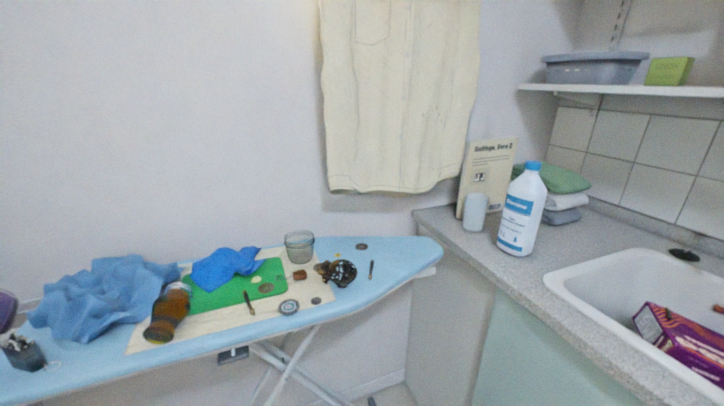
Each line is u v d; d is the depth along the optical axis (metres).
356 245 0.882
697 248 0.836
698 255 0.810
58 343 0.553
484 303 0.829
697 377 0.469
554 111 1.167
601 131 1.029
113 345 0.550
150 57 0.663
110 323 0.599
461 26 0.775
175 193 0.779
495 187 1.023
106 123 0.676
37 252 0.714
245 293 0.666
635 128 0.939
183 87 0.704
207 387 1.031
